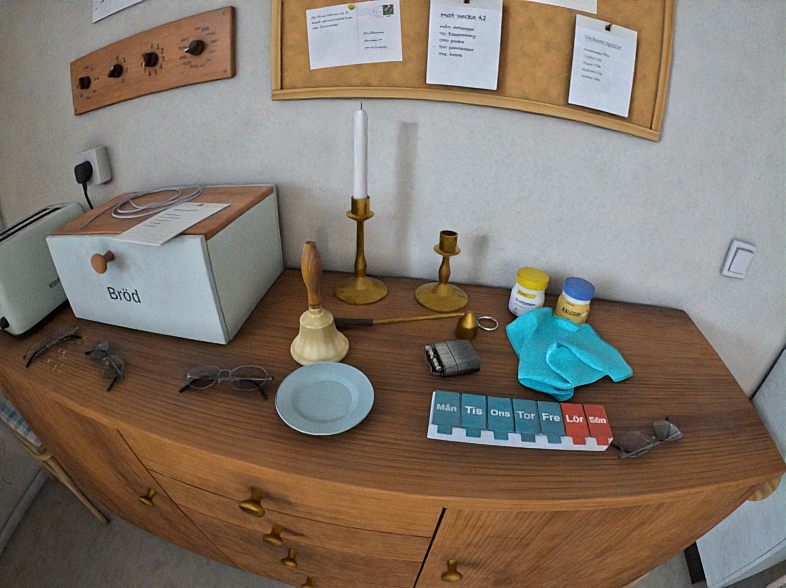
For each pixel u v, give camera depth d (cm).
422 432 38.8
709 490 29.2
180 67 49.3
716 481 29.3
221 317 46.8
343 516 39.1
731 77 37.1
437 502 32.4
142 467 44.2
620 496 30.4
